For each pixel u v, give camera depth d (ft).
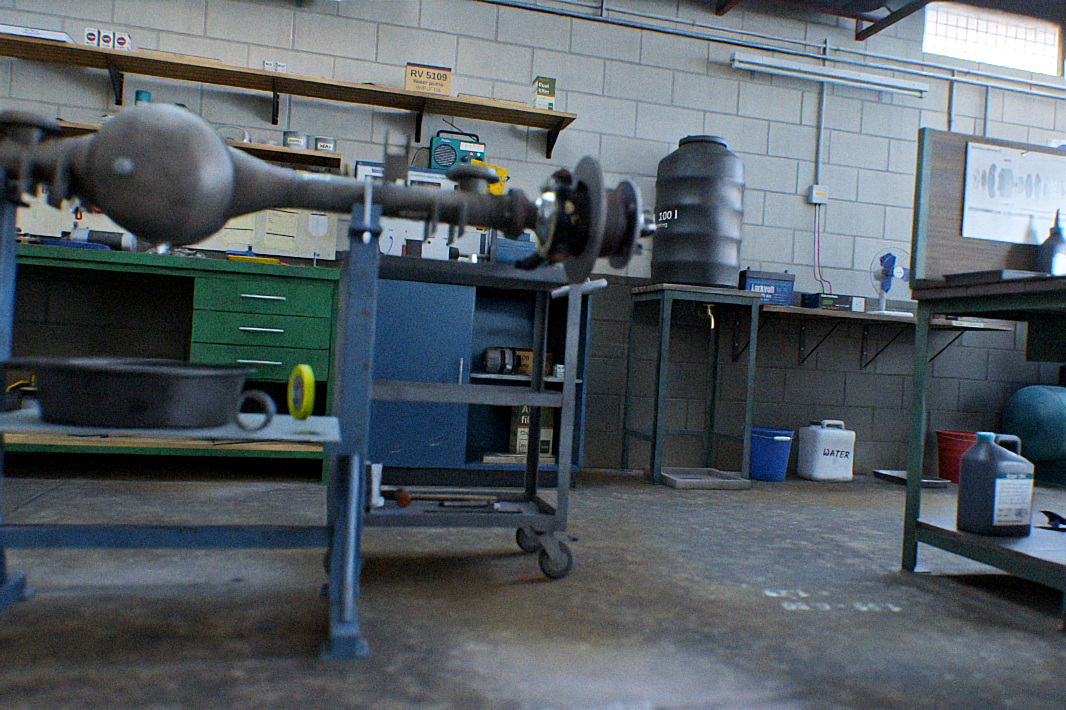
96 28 12.062
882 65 15.348
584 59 13.989
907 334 15.746
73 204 11.894
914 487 8.125
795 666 5.342
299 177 5.505
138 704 4.234
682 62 14.454
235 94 12.567
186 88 12.389
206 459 12.522
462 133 13.093
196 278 10.432
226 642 5.157
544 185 6.113
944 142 8.227
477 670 4.954
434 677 4.810
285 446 10.793
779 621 6.267
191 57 11.657
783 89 14.971
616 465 14.268
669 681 4.965
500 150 13.642
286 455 10.799
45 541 5.186
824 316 13.932
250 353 10.615
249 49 12.618
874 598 7.067
